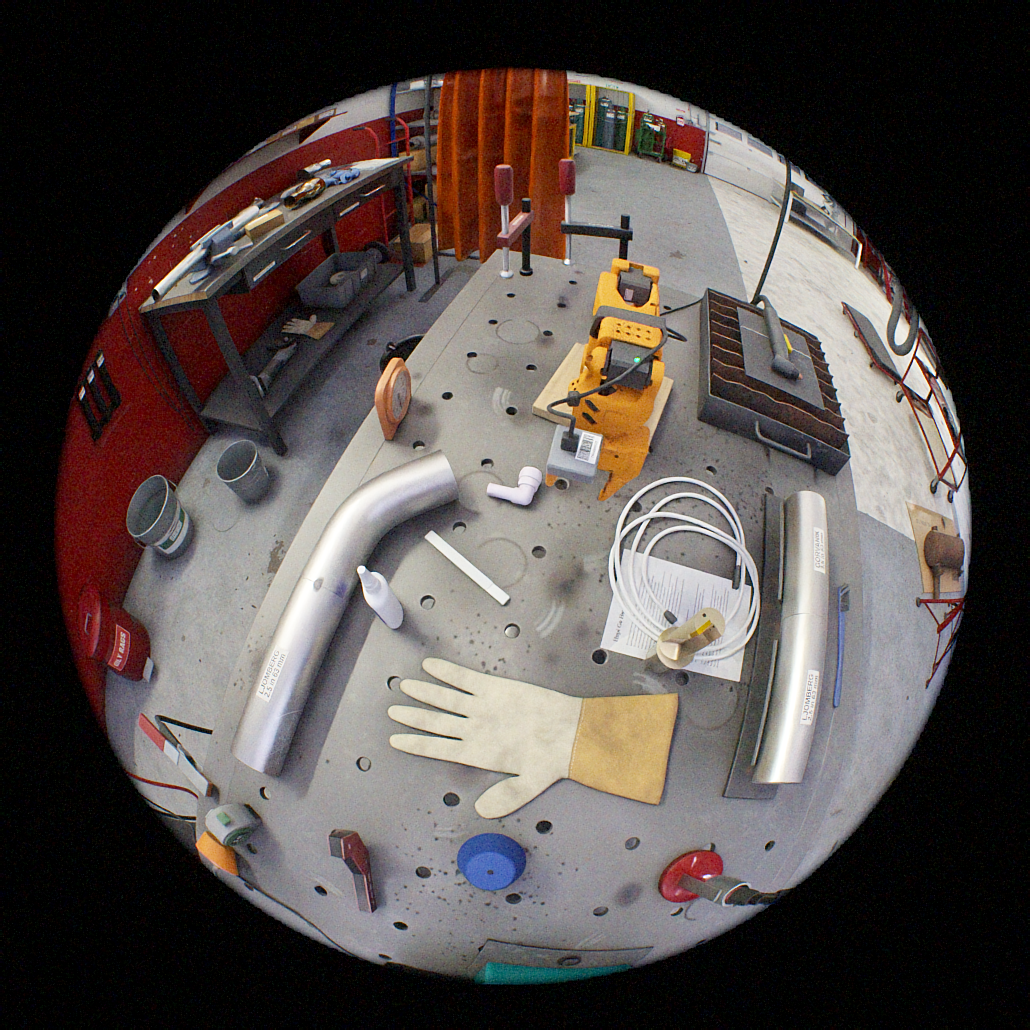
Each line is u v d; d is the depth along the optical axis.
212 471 1.644
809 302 2.575
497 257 0.865
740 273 2.617
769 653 0.462
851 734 1.141
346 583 0.461
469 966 0.263
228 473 1.502
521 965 0.263
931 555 1.422
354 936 0.277
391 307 2.167
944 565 1.395
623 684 0.457
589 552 0.532
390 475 0.506
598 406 0.343
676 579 0.516
